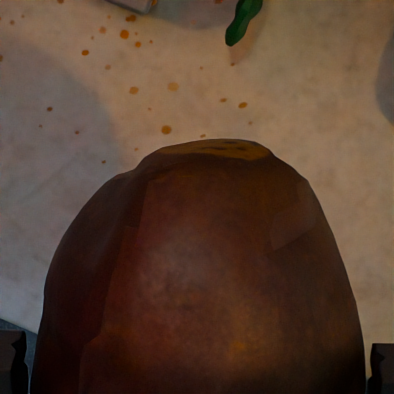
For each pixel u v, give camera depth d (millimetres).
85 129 307
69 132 308
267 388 210
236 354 206
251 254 207
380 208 301
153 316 206
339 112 295
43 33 301
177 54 297
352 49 290
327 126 297
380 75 291
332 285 220
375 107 293
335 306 220
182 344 206
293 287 211
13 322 328
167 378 208
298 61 293
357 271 307
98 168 310
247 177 210
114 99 303
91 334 211
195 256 205
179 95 300
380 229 302
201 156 212
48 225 317
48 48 302
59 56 302
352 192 301
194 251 205
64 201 314
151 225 206
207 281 205
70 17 299
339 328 219
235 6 291
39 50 303
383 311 309
